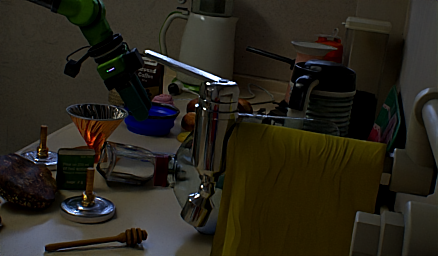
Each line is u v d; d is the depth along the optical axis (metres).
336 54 1.910
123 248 0.919
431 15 0.972
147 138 1.432
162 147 1.383
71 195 1.078
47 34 2.198
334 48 1.791
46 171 1.073
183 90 1.853
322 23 2.013
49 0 1.202
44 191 1.016
